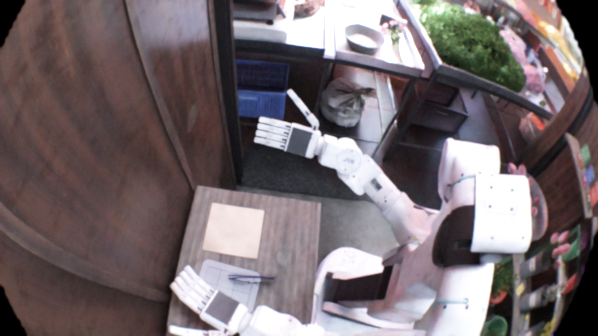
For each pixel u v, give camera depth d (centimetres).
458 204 45.8
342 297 103.6
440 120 222.2
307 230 88.5
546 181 125.9
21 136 20.0
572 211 92.7
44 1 16.1
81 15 25.8
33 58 19.0
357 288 96.3
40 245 23.7
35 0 13.6
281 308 75.3
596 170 65.4
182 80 71.1
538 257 95.7
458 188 47.9
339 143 79.5
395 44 143.9
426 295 58.6
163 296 70.5
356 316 108.5
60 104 27.2
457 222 43.3
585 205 68.1
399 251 78.4
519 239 27.3
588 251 58.1
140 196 56.4
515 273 109.6
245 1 116.7
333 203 188.7
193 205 89.3
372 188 78.2
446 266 40.8
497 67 121.0
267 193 188.5
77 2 23.6
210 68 93.9
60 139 28.5
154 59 52.6
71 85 28.7
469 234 39.9
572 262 78.8
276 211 91.0
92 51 31.5
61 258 28.3
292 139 78.3
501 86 126.0
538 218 126.1
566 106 102.3
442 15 144.1
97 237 39.7
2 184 16.5
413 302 61.1
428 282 46.0
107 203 43.0
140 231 57.3
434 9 148.2
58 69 24.9
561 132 110.5
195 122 88.6
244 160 199.6
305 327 57.1
